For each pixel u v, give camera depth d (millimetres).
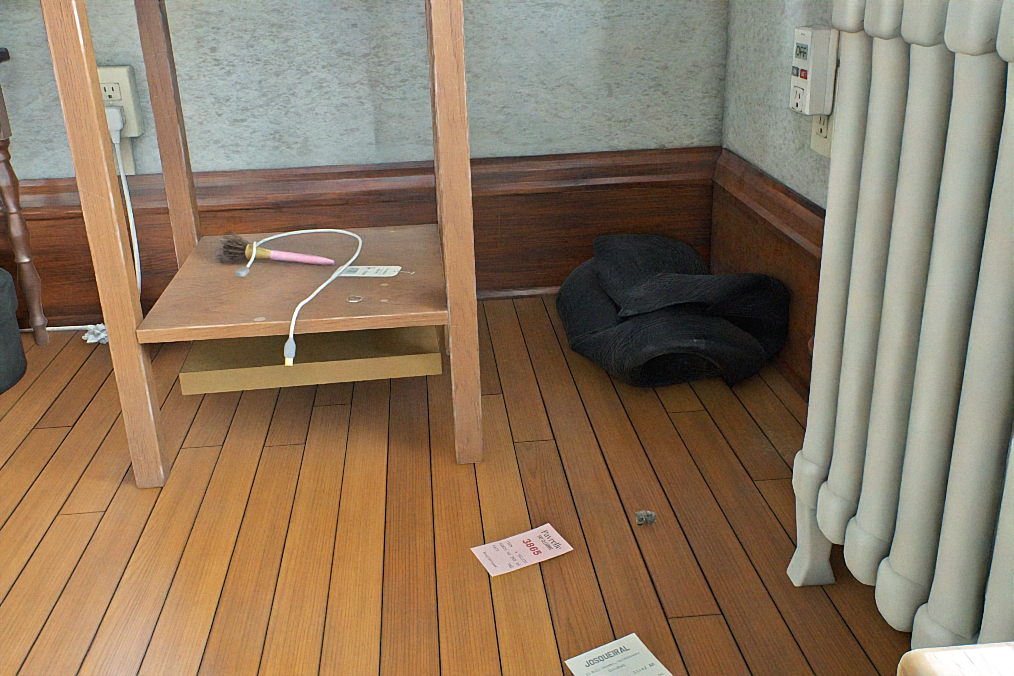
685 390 1499
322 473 1299
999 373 671
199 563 1117
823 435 974
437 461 1318
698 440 1349
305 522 1189
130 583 1087
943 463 768
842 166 881
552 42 1772
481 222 1859
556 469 1288
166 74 1454
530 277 1908
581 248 1896
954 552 731
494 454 1331
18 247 1691
